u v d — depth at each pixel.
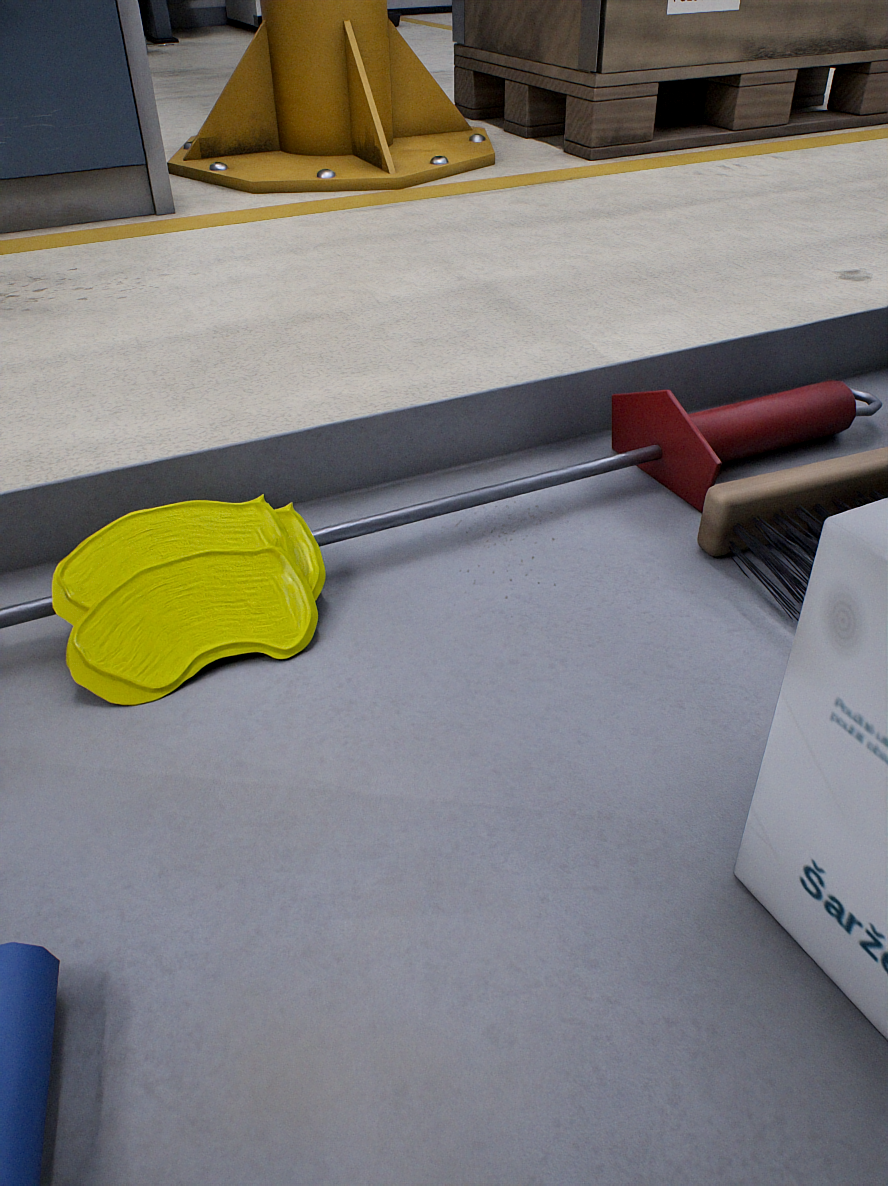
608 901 0.286
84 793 0.326
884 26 1.882
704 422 0.485
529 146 1.893
